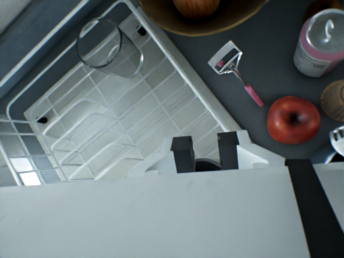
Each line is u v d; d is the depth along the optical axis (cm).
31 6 50.8
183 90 50.5
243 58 48.3
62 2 52.5
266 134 46.1
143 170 11.8
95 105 55.8
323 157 34.6
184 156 13.2
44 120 58.1
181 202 8.4
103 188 9.7
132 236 7.6
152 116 51.9
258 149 11.9
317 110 40.4
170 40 52.2
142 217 8.1
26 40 54.8
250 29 48.4
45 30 55.6
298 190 7.4
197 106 49.4
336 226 5.8
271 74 46.7
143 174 11.5
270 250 6.5
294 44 46.0
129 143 52.8
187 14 44.9
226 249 6.7
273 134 41.5
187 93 50.1
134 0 55.8
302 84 45.1
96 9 58.4
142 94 52.9
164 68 52.0
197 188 8.9
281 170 9.1
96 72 56.4
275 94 46.2
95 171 54.5
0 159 62.6
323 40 34.4
